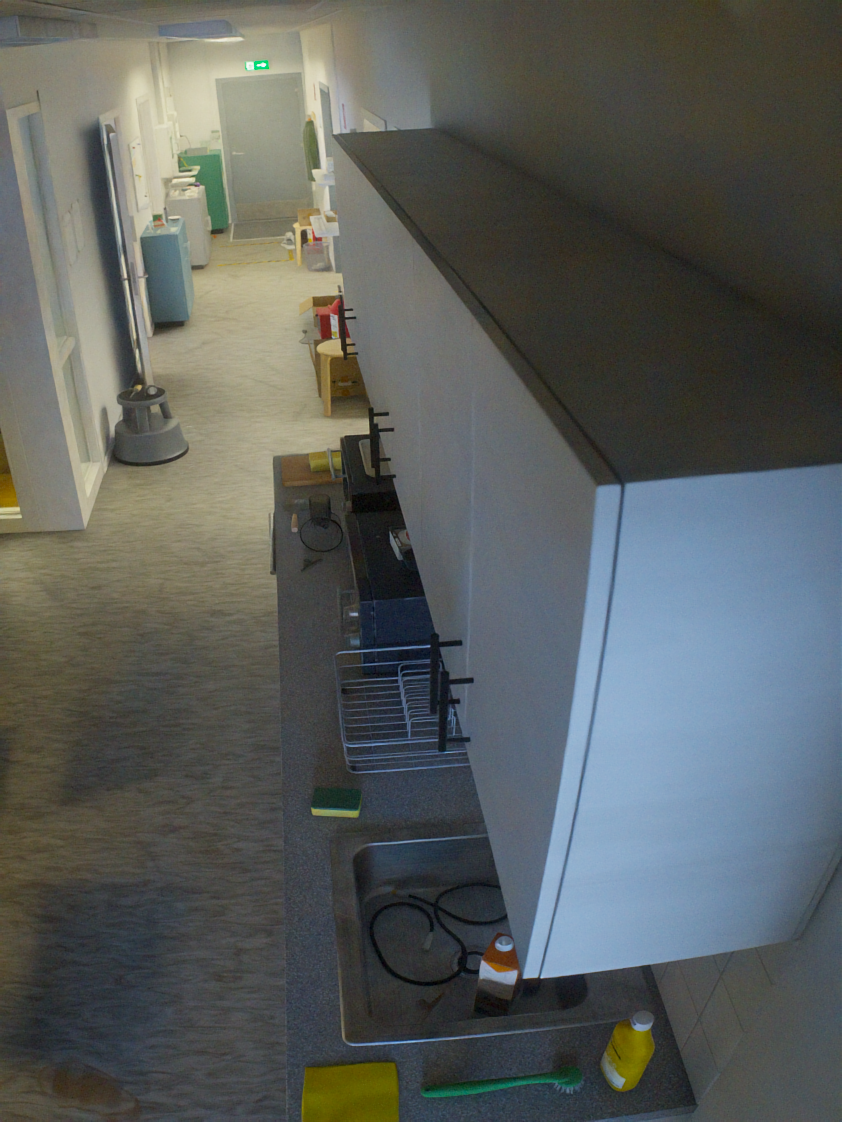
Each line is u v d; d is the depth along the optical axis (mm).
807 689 768
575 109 1671
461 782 1978
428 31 3019
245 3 2755
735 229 1111
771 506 688
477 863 1848
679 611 731
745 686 766
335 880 1745
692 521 695
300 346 7635
